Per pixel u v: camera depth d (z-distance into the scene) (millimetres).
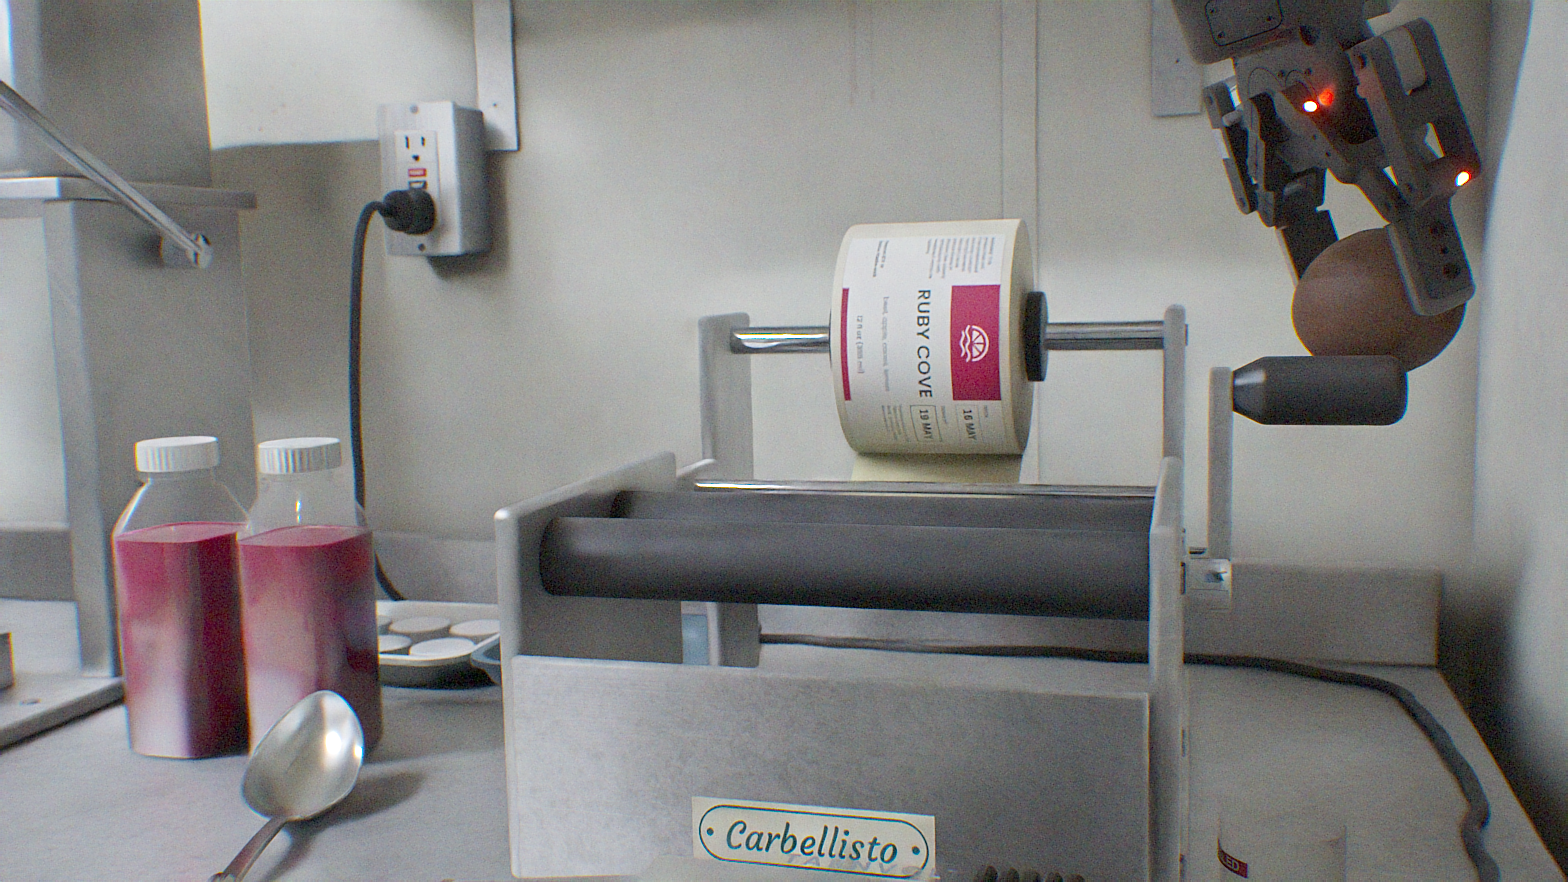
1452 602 896
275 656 718
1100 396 941
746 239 997
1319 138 531
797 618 961
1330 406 473
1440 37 861
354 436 955
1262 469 918
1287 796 654
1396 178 502
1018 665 836
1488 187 853
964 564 510
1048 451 955
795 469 1006
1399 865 578
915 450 753
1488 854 572
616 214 1022
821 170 976
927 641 940
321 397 1108
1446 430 885
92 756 755
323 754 689
